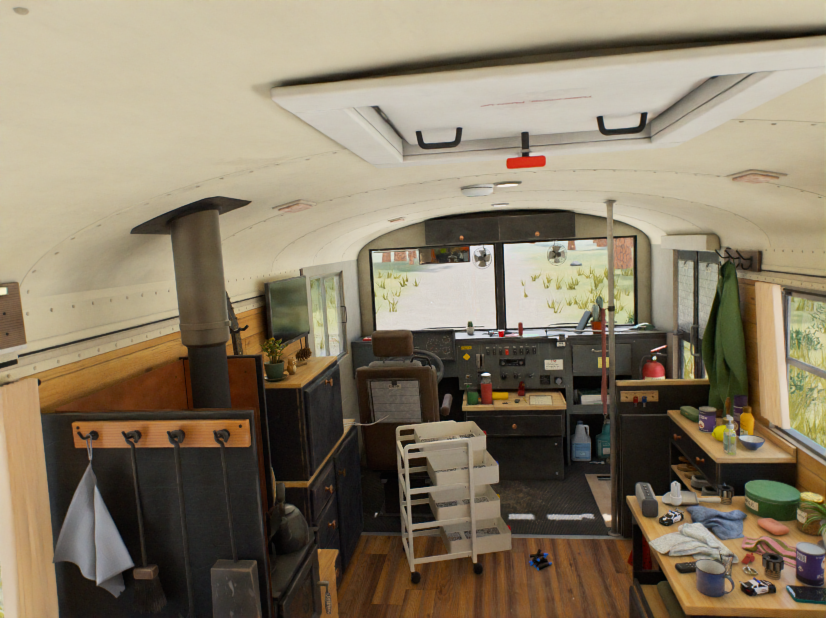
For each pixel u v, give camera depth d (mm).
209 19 496
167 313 1903
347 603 2767
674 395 3124
